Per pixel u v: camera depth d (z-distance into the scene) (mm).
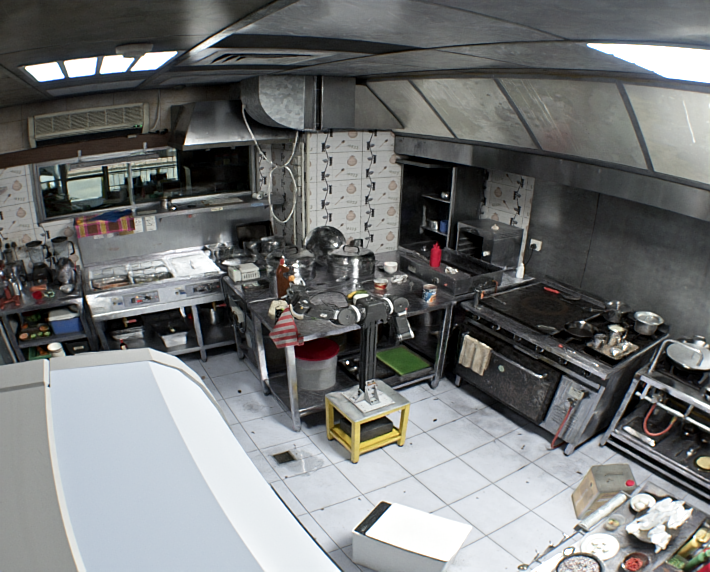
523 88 2124
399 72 2557
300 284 2328
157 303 3317
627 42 884
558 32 942
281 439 2844
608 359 2424
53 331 3059
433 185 4132
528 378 2755
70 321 3102
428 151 3464
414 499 2323
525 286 3435
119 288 3140
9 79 1327
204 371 3600
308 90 2859
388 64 2119
